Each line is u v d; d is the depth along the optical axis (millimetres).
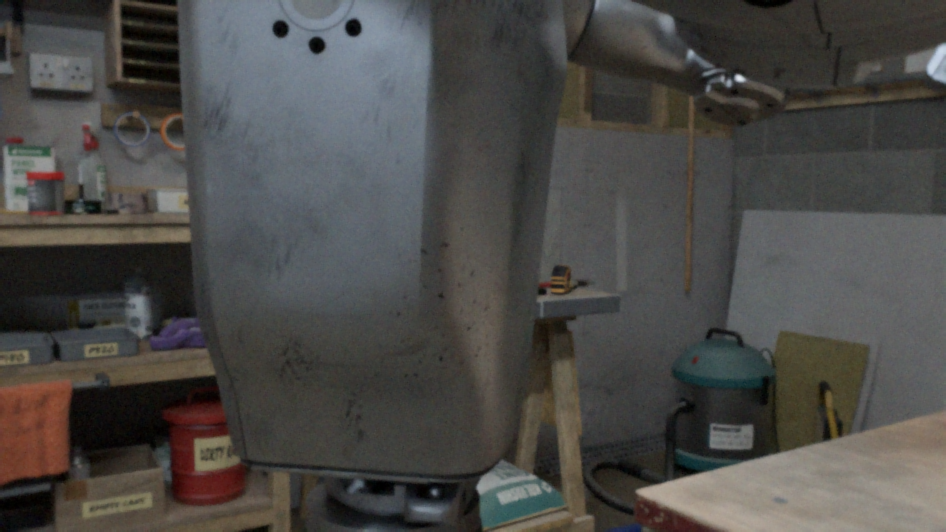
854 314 2910
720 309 3467
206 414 2033
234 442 347
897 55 114
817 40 111
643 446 3097
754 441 2737
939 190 2743
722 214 3424
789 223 3177
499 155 307
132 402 2273
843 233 2985
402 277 296
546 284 1957
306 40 289
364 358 308
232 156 300
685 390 2798
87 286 2186
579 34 509
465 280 302
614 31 508
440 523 361
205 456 2051
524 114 320
